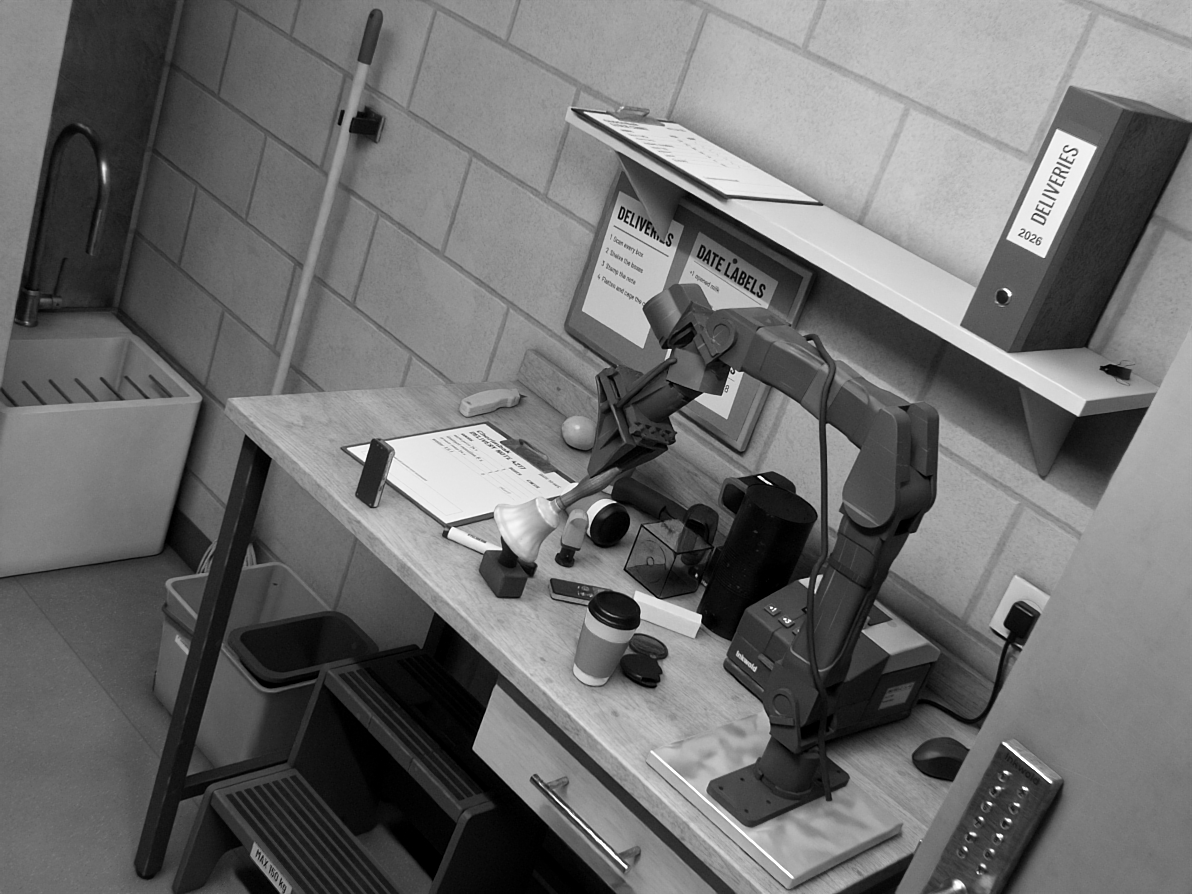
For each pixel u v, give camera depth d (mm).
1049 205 1697
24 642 2969
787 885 1573
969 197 2002
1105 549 1353
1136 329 1860
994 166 1974
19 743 2711
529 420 2458
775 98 2205
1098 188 1688
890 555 1587
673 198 2307
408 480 2115
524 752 1836
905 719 1983
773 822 1644
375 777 2730
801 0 2161
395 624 2909
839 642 1613
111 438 3135
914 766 1883
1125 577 1339
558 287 2538
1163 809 1317
